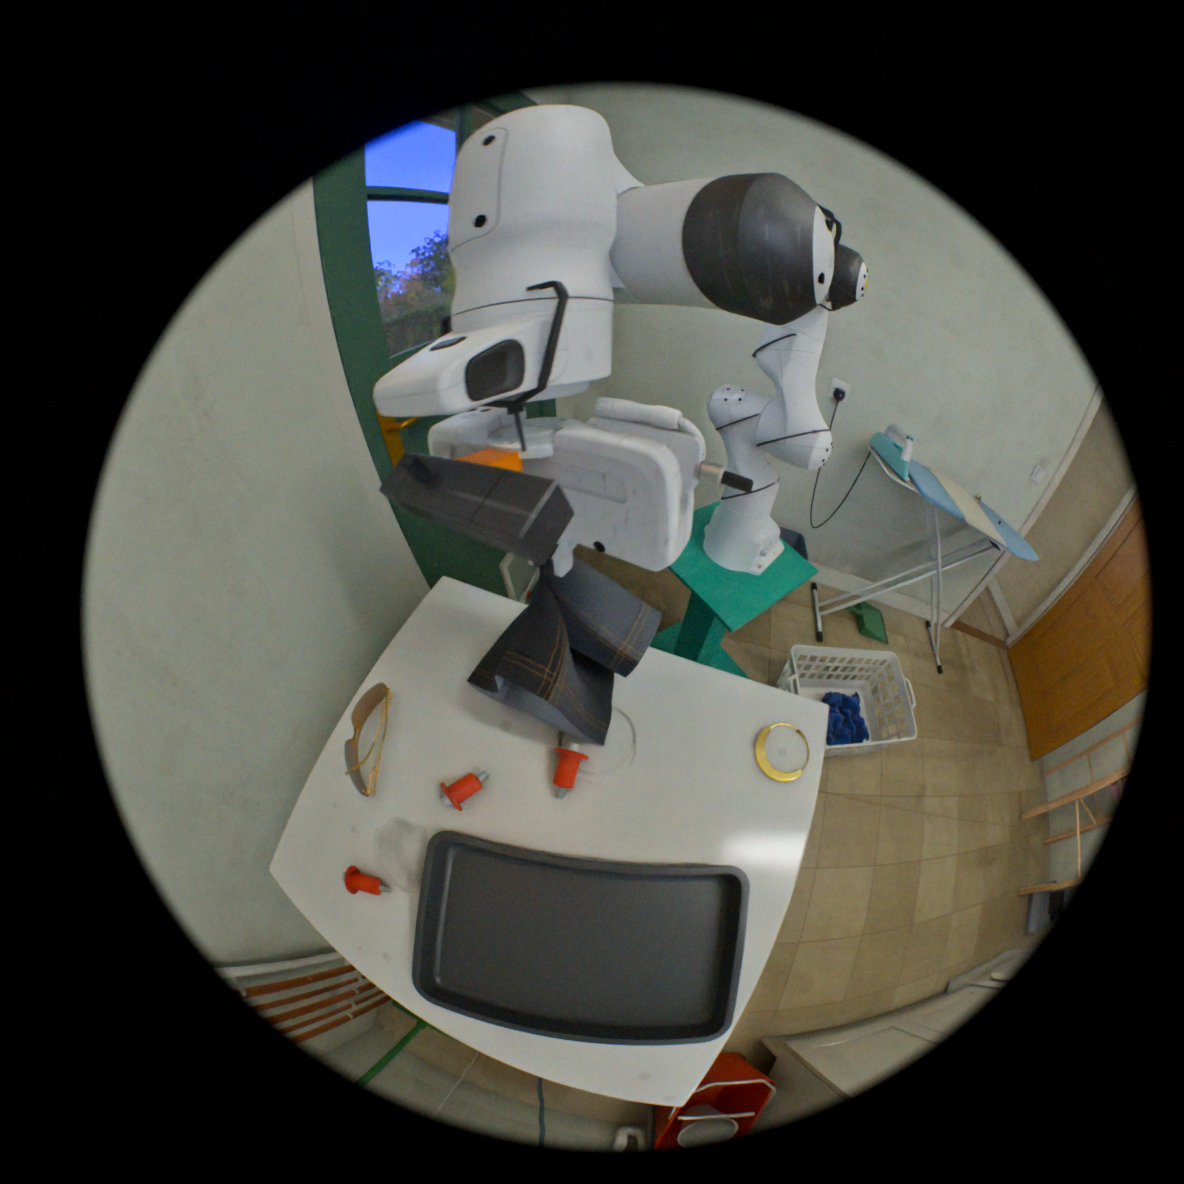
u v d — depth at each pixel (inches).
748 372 39.78
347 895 8.32
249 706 12.26
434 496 5.78
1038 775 31.02
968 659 53.88
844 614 61.39
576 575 11.06
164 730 5.44
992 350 16.20
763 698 15.39
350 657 22.11
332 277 7.93
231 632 10.83
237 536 10.30
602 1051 5.28
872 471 43.83
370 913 8.10
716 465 5.96
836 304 10.68
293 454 12.61
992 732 41.57
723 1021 5.57
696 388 44.58
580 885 10.29
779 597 28.18
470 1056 14.07
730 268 3.66
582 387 6.26
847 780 41.51
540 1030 5.36
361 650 23.34
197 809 6.49
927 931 21.29
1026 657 45.58
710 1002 6.72
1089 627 22.55
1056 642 34.25
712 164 13.44
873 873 31.28
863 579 61.29
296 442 12.47
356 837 10.25
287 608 15.25
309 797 10.81
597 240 3.50
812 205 2.05
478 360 3.80
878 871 31.27
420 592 30.13
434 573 31.70
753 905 9.58
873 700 47.09
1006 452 26.09
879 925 25.27
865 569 59.44
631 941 8.81
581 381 5.55
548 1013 6.42
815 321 13.11
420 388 3.69
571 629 12.30
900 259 14.98
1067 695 27.22
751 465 23.22
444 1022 5.32
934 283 14.76
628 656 11.49
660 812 12.34
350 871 8.48
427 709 14.61
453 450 8.38
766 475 23.38
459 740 13.84
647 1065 4.70
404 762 12.90
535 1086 11.76
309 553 16.35
